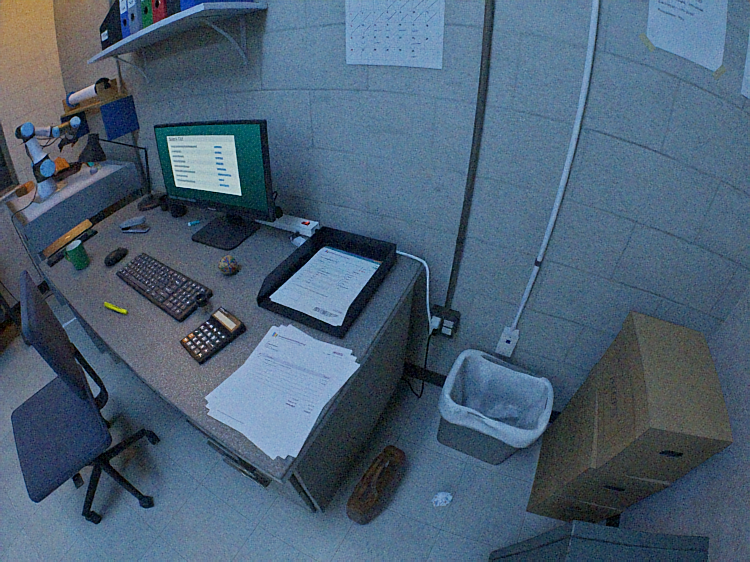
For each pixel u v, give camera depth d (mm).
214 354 738
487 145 813
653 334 713
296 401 648
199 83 1093
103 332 767
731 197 517
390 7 685
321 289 909
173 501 1008
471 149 821
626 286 826
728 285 625
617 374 771
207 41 959
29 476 584
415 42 722
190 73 1080
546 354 1116
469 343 1262
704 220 596
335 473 919
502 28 612
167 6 652
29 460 623
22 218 1032
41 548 631
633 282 807
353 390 827
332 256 1029
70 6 1088
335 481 950
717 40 340
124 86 1295
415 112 847
